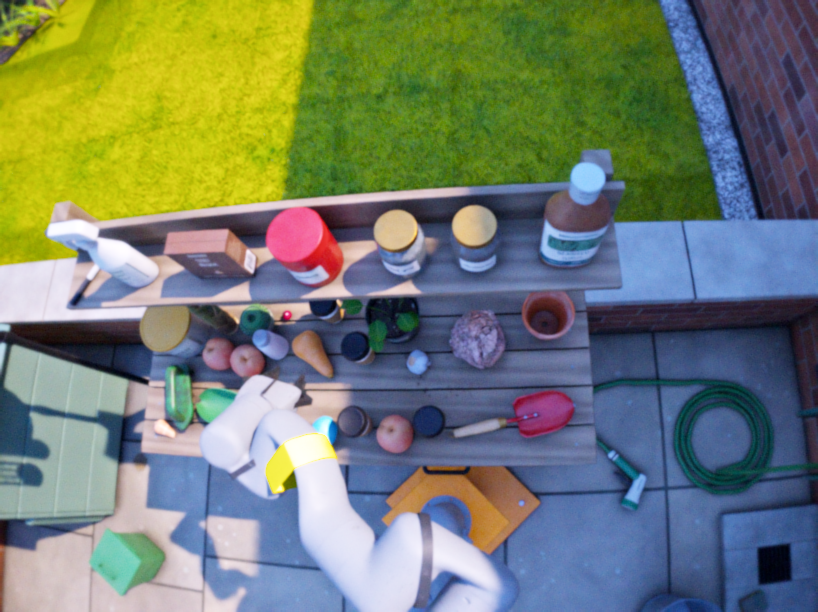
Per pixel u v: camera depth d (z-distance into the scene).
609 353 1.886
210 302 0.905
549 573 1.672
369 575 0.562
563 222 0.680
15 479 1.456
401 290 0.852
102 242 0.808
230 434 0.703
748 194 2.061
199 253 0.801
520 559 1.703
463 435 1.063
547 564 1.683
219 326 1.172
